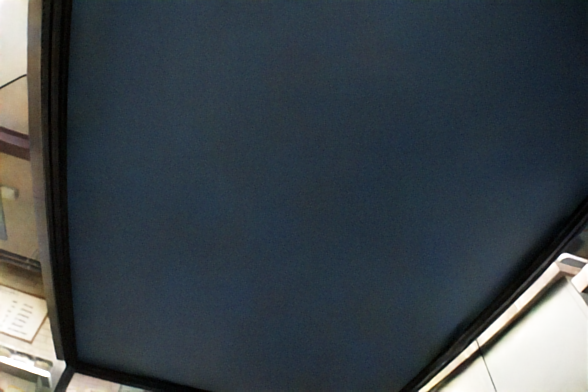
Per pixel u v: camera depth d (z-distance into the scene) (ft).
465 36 2.006
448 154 2.427
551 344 3.131
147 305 3.314
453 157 2.440
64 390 3.603
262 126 2.318
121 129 2.329
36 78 2.055
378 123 2.305
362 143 2.384
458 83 2.158
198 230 2.799
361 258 2.960
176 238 2.845
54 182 2.427
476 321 3.404
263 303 3.275
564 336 3.028
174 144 2.390
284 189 2.586
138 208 2.684
